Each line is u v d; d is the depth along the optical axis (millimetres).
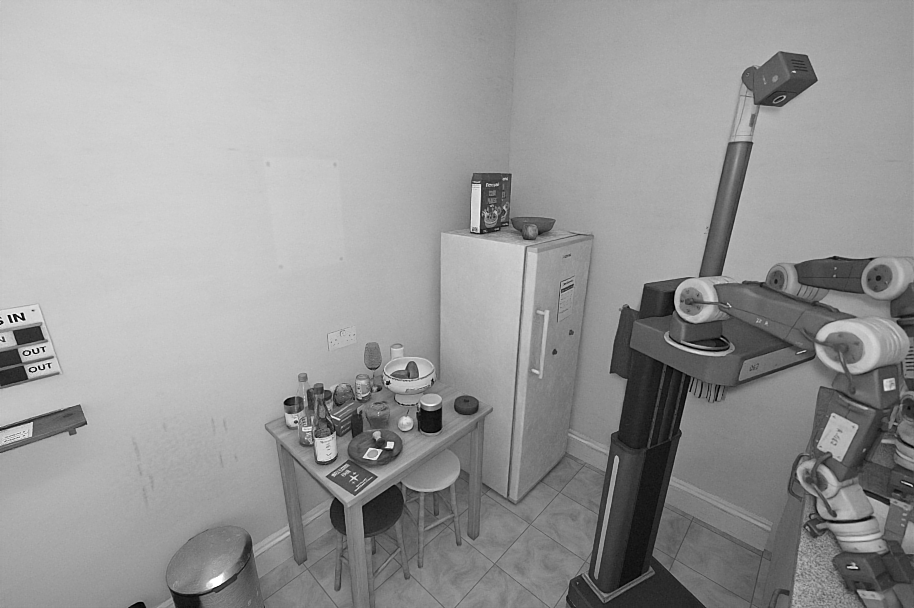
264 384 1636
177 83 1209
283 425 1642
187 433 1463
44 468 1191
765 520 1954
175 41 1183
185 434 1459
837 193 1530
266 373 1632
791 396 1775
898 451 776
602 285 2242
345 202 1713
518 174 2436
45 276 1098
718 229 1054
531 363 1932
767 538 1953
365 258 1855
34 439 1069
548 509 2203
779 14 1523
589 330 2359
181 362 1394
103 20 1066
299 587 1776
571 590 1559
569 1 2014
